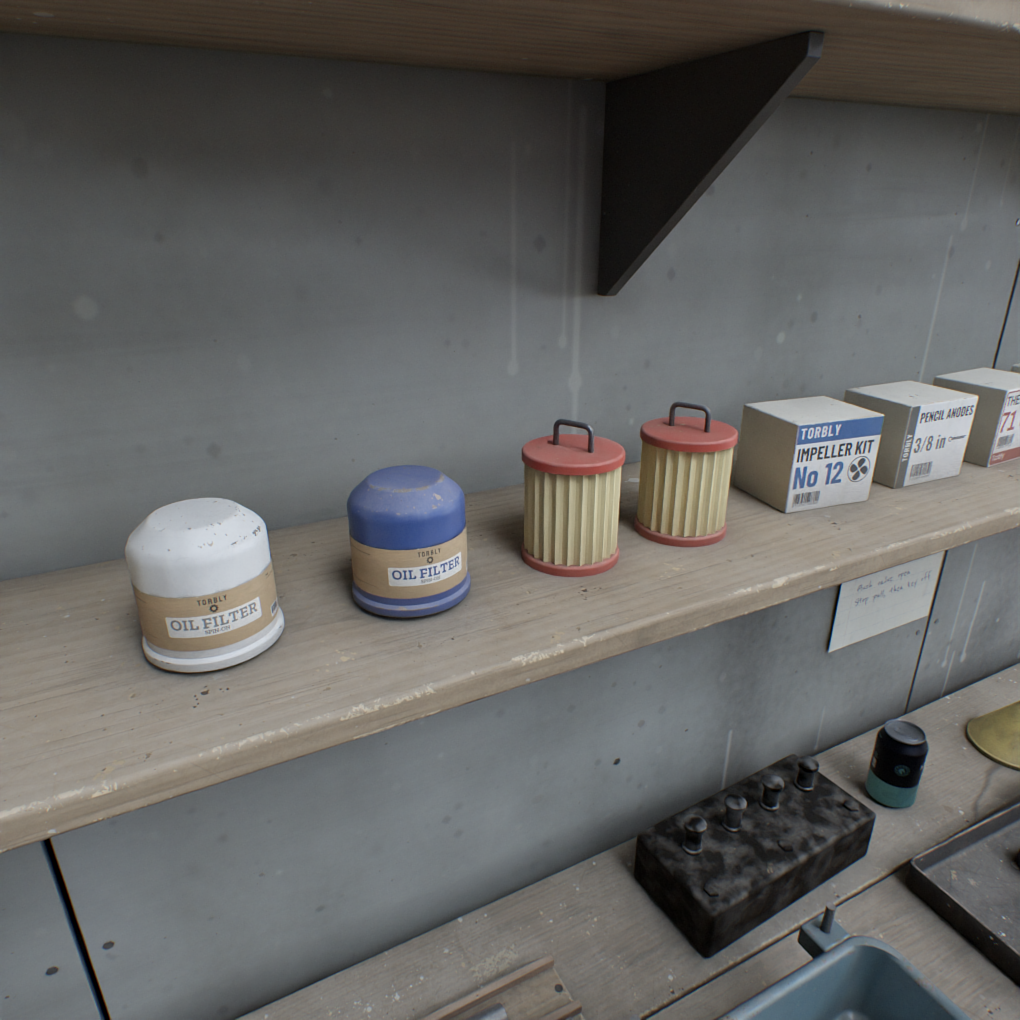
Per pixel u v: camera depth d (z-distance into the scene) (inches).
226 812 25.23
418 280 21.90
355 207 20.36
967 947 29.69
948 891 31.93
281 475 22.02
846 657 40.20
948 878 32.55
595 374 26.02
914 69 20.46
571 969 28.88
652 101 20.63
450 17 14.60
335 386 21.84
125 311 18.67
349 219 20.40
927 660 44.59
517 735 30.49
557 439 19.51
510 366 24.34
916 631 42.74
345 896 29.15
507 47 17.36
